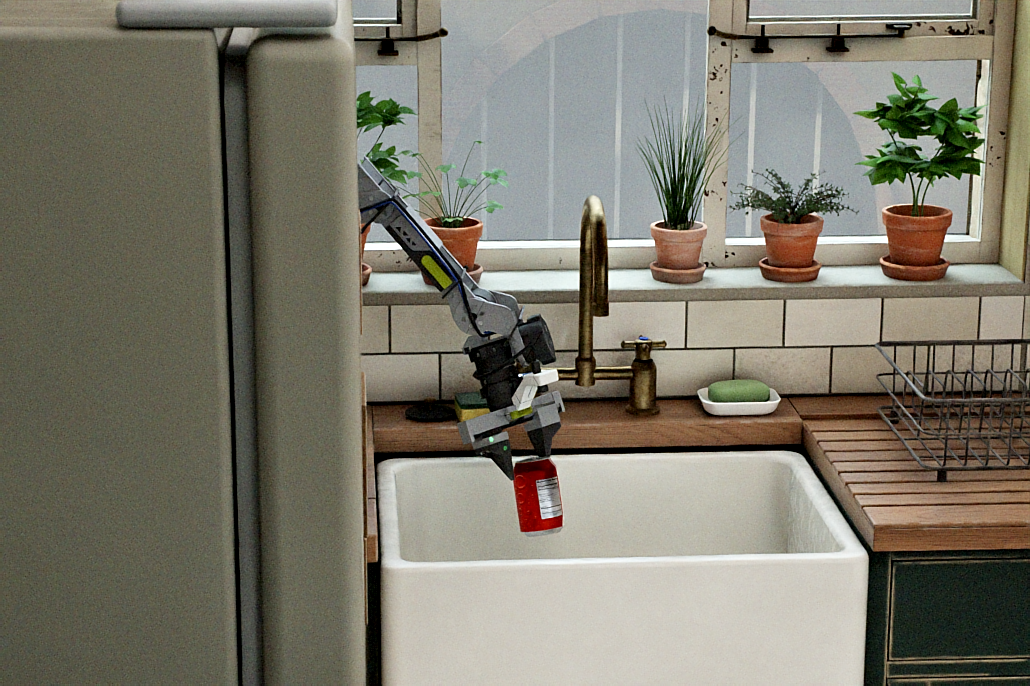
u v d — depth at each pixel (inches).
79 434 43.48
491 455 129.30
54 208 42.28
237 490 44.54
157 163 42.20
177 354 43.21
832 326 141.05
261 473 44.19
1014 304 141.63
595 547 136.50
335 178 42.57
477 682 119.27
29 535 43.94
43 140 41.92
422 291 138.62
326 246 42.89
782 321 140.74
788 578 119.13
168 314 42.99
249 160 42.69
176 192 42.38
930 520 119.94
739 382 138.96
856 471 128.02
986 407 140.12
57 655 44.65
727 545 137.16
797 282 141.13
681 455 135.82
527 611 118.43
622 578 118.37
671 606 119.02
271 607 44.83
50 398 43.24
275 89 42.01
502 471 129.36
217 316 43.10
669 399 142.19
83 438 43.51
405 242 127.49
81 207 42.31
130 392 43.34
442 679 119.06
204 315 43.05
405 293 138.45
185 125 42.06
